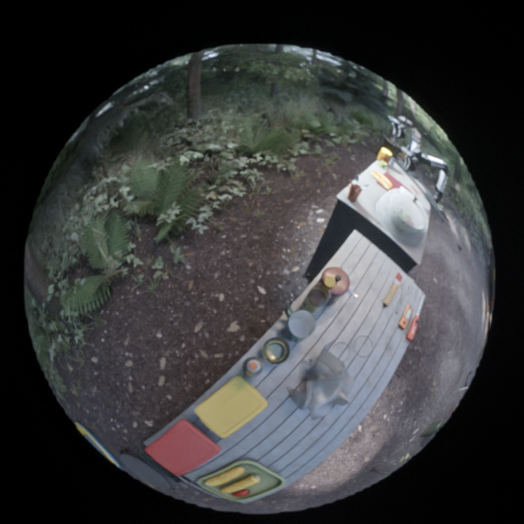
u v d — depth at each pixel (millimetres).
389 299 700
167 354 1331
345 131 2863
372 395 555
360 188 858
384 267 786
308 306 604
